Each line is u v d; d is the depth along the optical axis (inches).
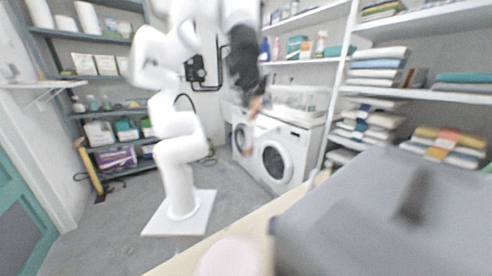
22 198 37.59
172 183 20.42
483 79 22.75
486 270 5.18
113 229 48.21
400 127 43.34
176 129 21.18
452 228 6.64
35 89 44.25
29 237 36.98
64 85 38.78
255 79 12.97
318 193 8.38
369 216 6.98
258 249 12.10
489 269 5.22
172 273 10.47
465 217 7.20
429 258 5.41
